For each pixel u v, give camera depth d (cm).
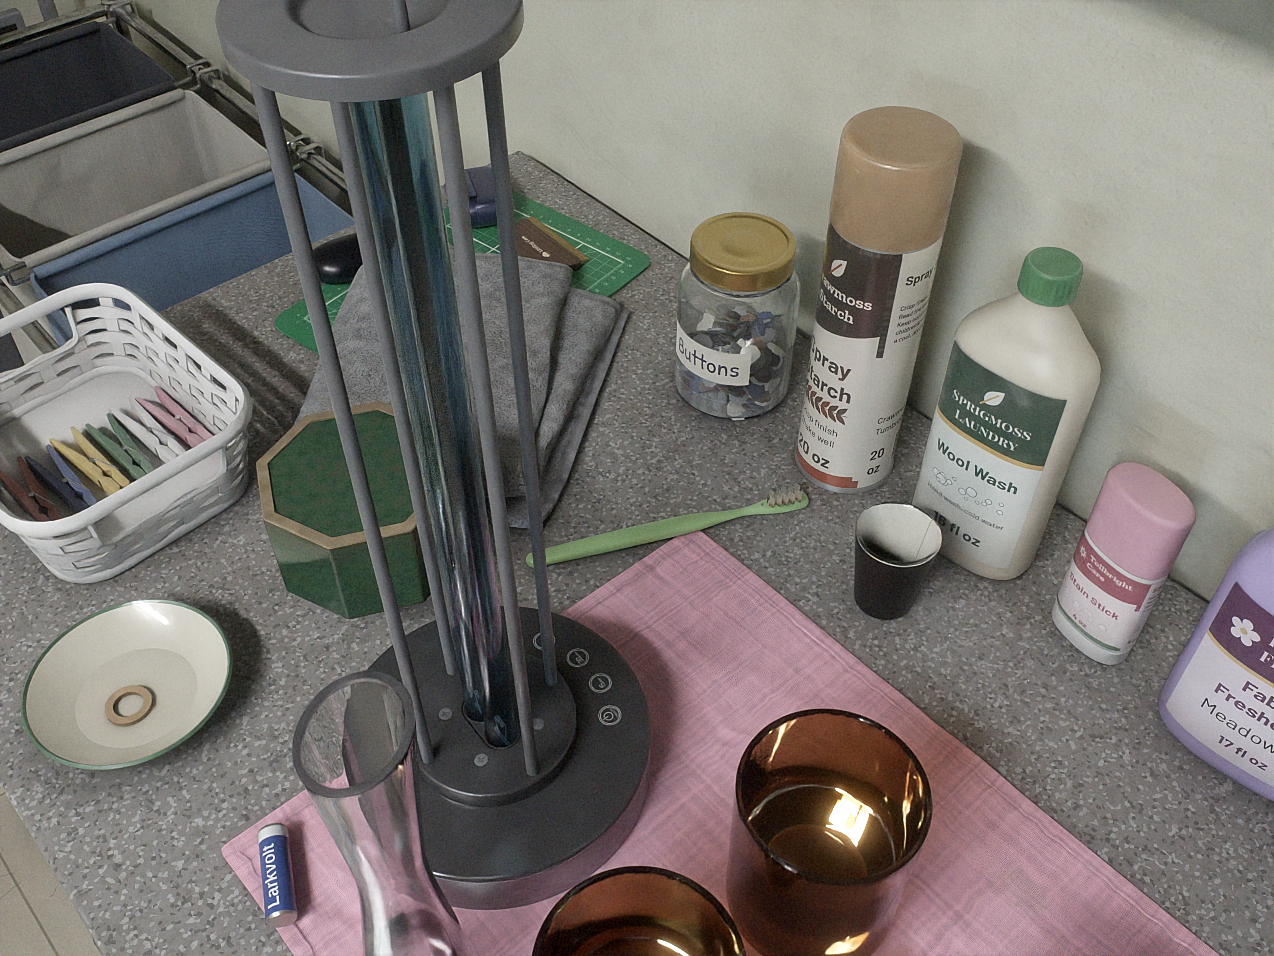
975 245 76.0
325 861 61.9
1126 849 62.8
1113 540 65.2
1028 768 65.9
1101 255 69.4
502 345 84.6
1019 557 72.8
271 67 32.5
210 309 92.3
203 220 131.4
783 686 69.3
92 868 61.7
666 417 84.5
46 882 156.9
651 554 75.9
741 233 78.8
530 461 51.5
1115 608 67.3
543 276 90.1
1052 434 65.4
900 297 68.5
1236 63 58.5
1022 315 63.2
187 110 147.6
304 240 38.1
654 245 98.2
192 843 62.7
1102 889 61.1
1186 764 66.2
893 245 65.8
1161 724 67.9
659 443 82.8
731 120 87.4
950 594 74.1
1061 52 65.2
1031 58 66.7
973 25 68.5
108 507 69.6
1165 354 69.3
